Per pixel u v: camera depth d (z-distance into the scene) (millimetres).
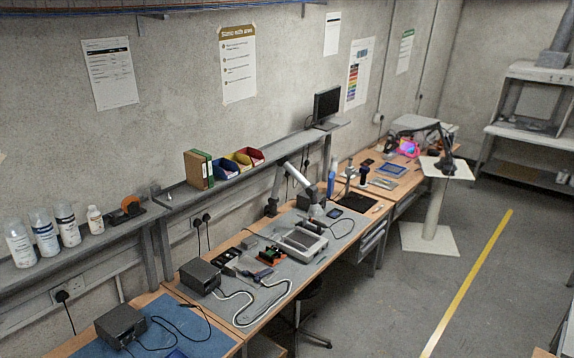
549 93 4897
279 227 2951
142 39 1903
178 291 2358
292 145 2767
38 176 1742
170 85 2101
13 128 1613
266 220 3029
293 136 2912
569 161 5173
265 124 2823
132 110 1978
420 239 4249
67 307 2069
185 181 2234
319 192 3174
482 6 5084
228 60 2358
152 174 2195
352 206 3225
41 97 1652
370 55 3717
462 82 5538
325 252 2713
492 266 3936
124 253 2167
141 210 1960
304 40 2866
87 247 1726
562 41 4557
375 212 3185
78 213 1938
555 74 4456
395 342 3100
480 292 3617
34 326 1968
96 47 1751
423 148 4254
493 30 5109
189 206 2497
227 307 2258
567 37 4539
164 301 2286
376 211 3199
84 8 1601
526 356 3058
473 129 5685
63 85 1700
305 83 3046
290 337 3097
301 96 3060
